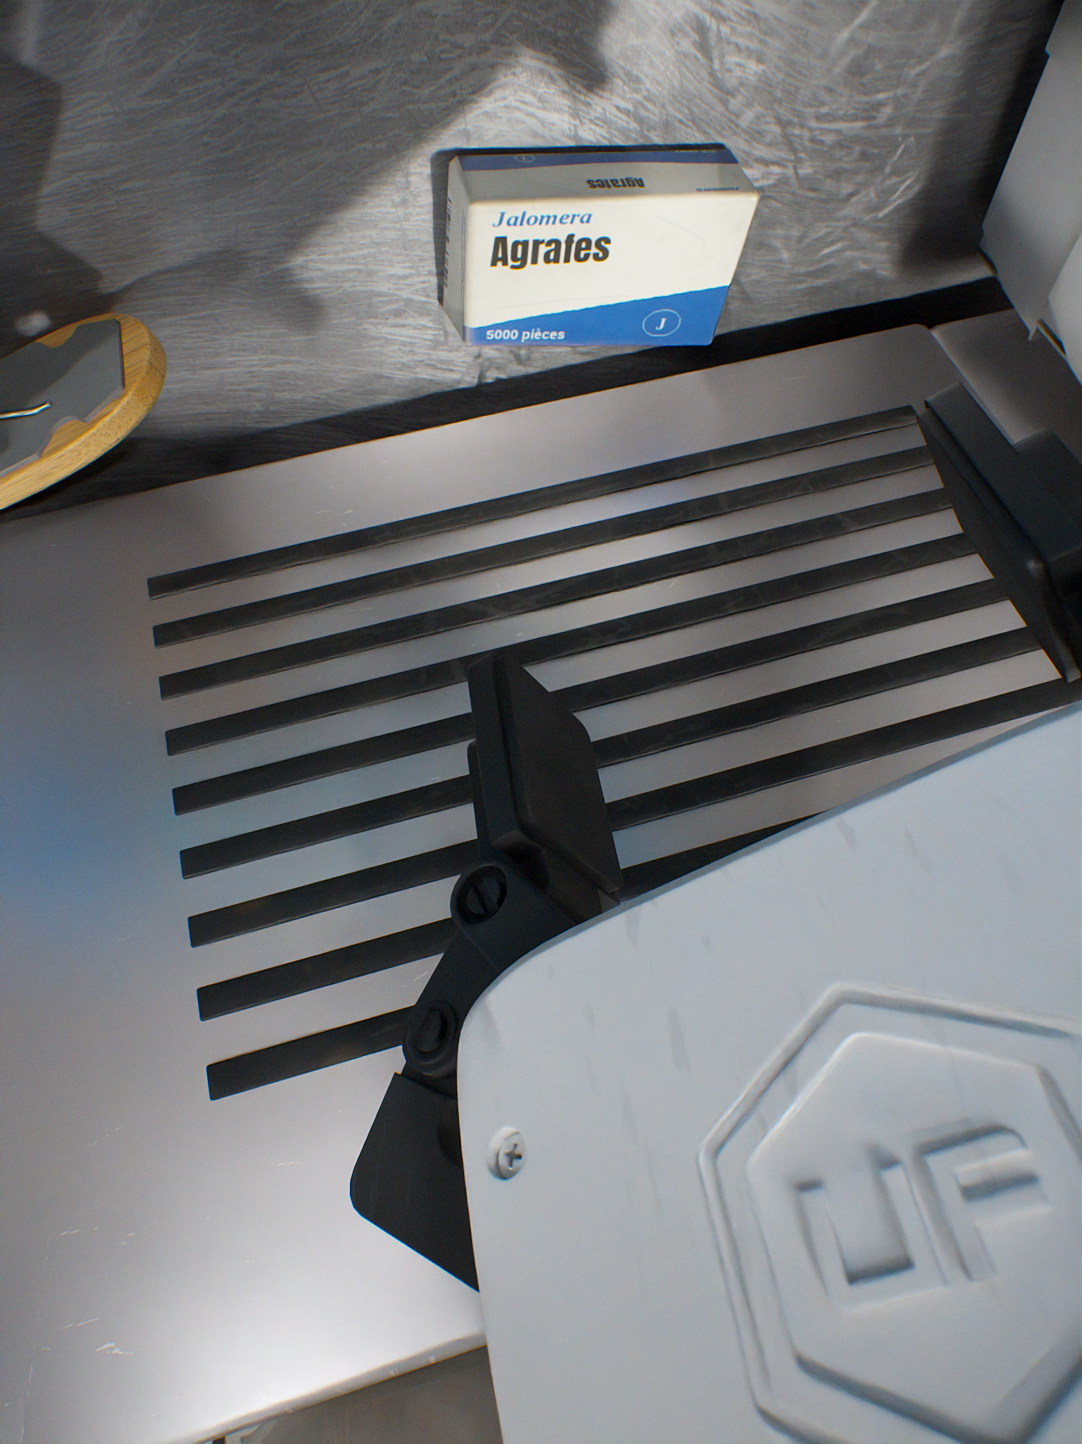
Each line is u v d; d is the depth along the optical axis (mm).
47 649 246
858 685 236
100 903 212
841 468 272
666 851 216
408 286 259
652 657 242
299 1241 179
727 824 219
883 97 252
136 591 255
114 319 231
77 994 202
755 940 103
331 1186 183
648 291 255
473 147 232
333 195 233
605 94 231
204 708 237
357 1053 194
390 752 229
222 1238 179
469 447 279
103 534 265
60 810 223
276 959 205
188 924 208
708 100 239
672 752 228
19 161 208
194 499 271
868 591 251
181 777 227
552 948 117
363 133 223
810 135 255
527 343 260
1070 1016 83
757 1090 96
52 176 212
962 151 272
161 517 268
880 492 268
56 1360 170
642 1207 96
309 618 250
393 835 219
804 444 276
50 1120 190
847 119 254
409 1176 139
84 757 230
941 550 256
